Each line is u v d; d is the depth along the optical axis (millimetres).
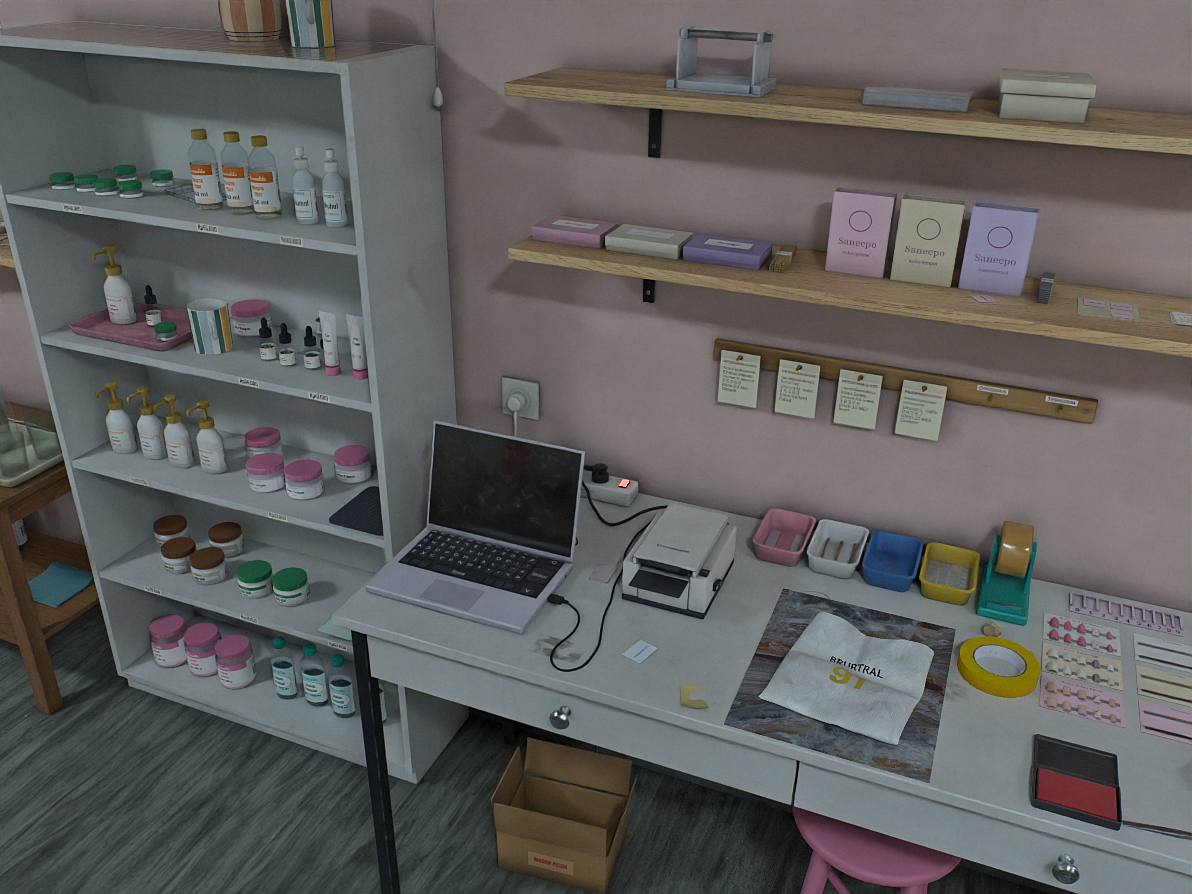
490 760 2489
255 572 2416
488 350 2139
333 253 2171
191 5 2061
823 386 1891
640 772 2463
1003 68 1564
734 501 2067
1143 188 1561
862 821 1524
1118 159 1557
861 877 1676
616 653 1666
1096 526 1808
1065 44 1520
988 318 1512
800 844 2281
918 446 1870
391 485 2044
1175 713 1562
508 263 2034
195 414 2535
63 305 2273
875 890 2176
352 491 2271
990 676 1596
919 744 1494
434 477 1932
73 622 2935
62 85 2168
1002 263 1576
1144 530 1778
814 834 1737
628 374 2037
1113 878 1399
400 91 1818
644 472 2120
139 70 2162
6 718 2585
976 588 1848
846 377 1839
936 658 1668
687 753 1600
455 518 1933
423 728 2383
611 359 2037
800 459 1972
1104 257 1621
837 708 1533
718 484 2065
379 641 1761
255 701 2559
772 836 2299
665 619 1749
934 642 1705
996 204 1573
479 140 1946
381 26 1924
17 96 2077
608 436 2116
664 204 1860
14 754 2477
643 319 1973
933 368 1799
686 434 2044
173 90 2151
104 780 2409
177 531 2583
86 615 2965
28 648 2504
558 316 2042
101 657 2801
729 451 2023
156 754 2486
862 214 1625
